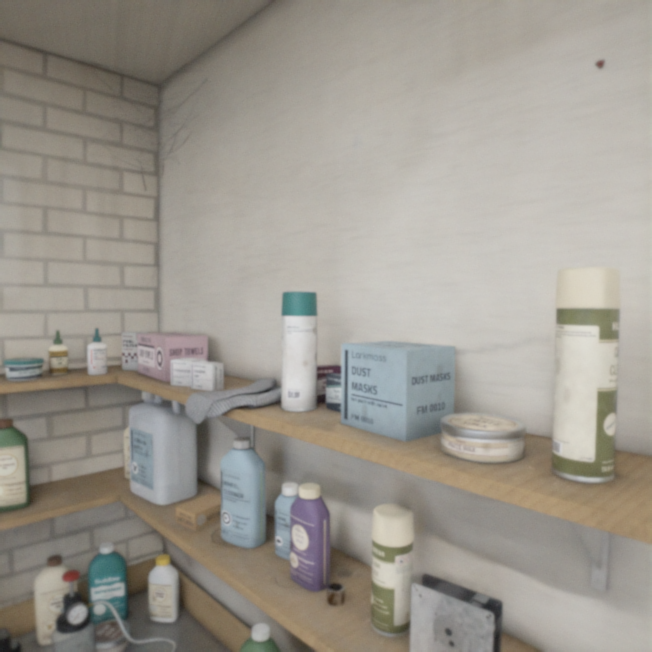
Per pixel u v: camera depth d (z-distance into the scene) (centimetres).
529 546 74.7
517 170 74.8
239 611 134.7
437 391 73.8
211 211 139.8
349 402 79.0
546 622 72.8
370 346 75.0
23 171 136.9
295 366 89.0
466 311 81.9
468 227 81.2
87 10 119.4
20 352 137.9
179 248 154.2
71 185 145.9
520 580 75.8
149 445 129.0
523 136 73.9
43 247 141.1
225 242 134.8
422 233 87.9
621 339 64.9
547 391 72.3
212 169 139.0
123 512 159.5
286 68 114.2
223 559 100.9
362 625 79.8
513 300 75.9
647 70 61.5
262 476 106.8
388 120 92.7
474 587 81.7
